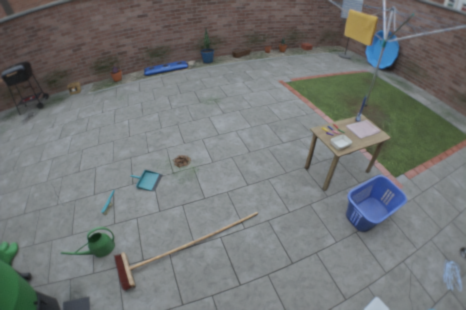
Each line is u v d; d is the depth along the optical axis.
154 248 1.912
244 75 4.444
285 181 2.450
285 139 2.967
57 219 2.088
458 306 1.338
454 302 1.368
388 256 1.762
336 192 2.318
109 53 4.357
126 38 4.305
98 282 1.656
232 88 4.029
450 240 1.785
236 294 1.629
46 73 4.031
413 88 4.279
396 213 2.079
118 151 2.859
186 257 1.857
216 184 2.441
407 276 1.605
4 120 3.696
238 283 1.693
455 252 1.687
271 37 5.445
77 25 3.745
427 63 3.982
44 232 1.966
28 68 3.508
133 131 3.169
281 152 2.785
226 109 3.514
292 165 2.622
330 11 5.440
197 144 2.920
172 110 3.536
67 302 1.502
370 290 1.570
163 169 2.612
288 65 4.868
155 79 4.455
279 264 1.797
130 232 2.021
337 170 2.547
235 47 5.317
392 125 3.211
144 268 1.773
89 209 2.197
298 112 3.436
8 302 0.948
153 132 3.131
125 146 2.928
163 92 4.006
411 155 2.706
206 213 2.180
